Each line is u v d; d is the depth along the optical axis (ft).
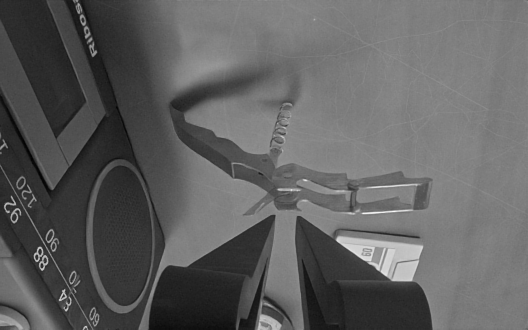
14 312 0.668
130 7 0.860
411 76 0.907
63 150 0.740
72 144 0.769
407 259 1.148
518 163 1.009
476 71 0.894
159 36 0.890
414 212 1.105
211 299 0.337
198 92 0.954
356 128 0.982
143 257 1.012
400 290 0.346
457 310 1.301
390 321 0.332
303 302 0.507
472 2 0.821
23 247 0.634
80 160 0.802
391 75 0.909
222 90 0.948
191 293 0.339
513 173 1.025
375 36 0.866
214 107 0.972
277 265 1.237
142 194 1.043
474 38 0.857
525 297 1.254
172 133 1.015
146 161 1.063
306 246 0.497
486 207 1.084
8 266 0.622
